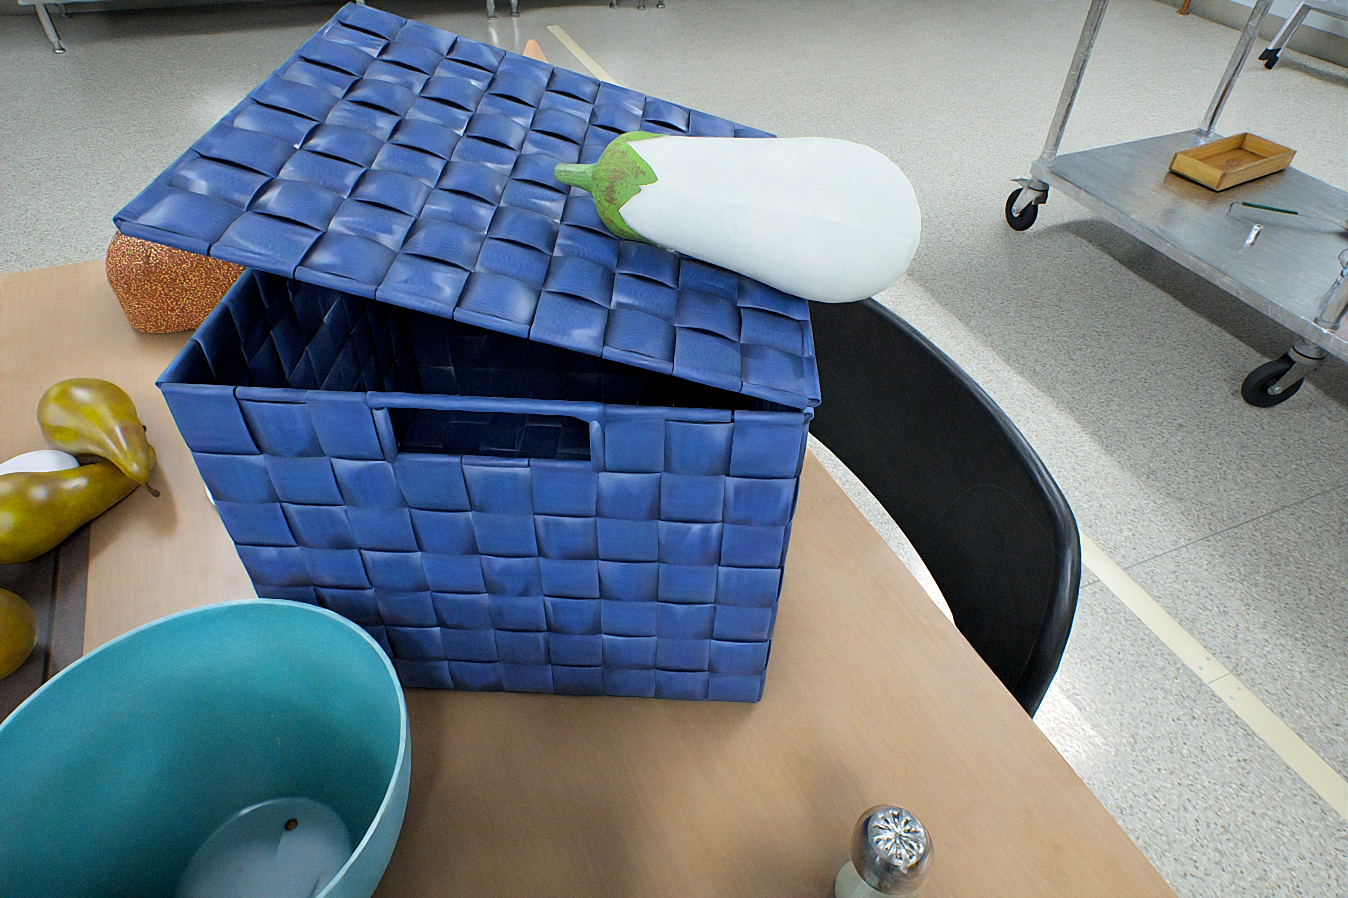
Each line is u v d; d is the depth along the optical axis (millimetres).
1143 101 3395
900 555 1614
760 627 485
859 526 662
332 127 430
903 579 625
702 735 528
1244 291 1966
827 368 852
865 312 794
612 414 383
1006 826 494
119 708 438
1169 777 1309
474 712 534
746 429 388
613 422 388
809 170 386
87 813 428
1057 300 2298
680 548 442
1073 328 2201
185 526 638
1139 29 4077
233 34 3583
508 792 498
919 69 3594
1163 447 1870
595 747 520
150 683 445
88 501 616
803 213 386
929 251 2471
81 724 425
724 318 408
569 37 3733
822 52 3713
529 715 534
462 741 520
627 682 526
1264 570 1621
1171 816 1265
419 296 352
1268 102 3419
